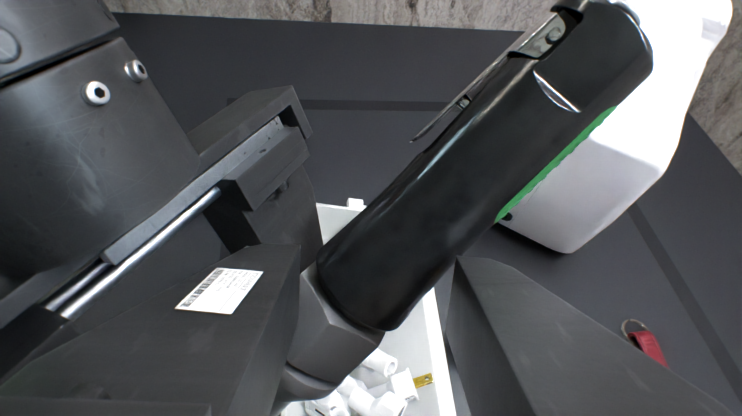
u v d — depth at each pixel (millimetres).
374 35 706
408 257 123
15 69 79
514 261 478
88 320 380
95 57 91
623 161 341
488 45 735
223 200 144
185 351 72
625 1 368
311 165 521
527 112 109
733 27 622
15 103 80
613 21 102
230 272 101
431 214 119
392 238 123
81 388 54
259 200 141
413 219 121
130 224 99
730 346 451
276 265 107
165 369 67
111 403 51
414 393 317
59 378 64
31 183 86
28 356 91
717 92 649
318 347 133
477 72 683
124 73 98
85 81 88
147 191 100
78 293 110
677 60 345
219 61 614
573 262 488
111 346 72
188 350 72
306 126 165
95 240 95
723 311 476
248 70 611
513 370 74
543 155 113
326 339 132
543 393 69
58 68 84
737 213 572
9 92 79
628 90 109
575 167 366
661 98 338
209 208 153
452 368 398
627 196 363
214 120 154
